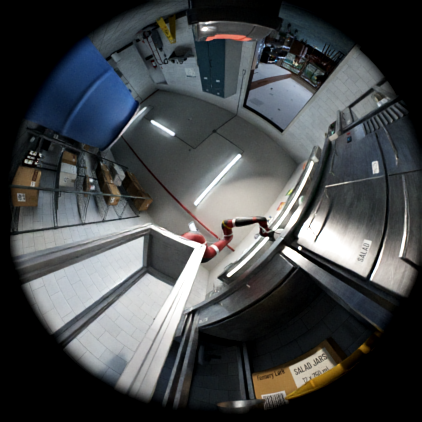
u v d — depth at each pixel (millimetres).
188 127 2097
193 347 134
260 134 2032
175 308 103
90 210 684
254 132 2038
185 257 429
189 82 1499
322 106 489
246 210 2009
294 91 2269
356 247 76
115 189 978
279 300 234
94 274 317
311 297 223
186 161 2073
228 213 2020
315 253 206
